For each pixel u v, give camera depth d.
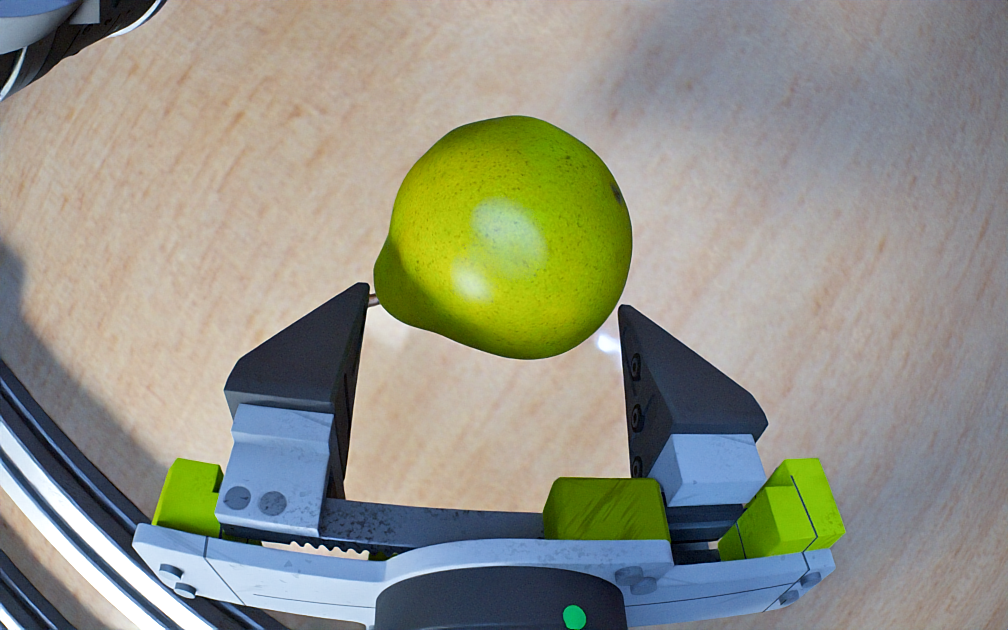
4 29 0.050
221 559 0.102
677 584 0.113
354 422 0.269
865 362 0.275
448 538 0.116
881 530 0.276
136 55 0.265
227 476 0.113
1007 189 0.277
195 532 0.112
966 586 0.278
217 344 0.267
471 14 0.269
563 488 0.114
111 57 0.265
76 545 0.227
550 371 0.271
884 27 0.275
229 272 0.267
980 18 0.277
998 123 0.277
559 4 0.270
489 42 0.270
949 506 0.277
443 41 0.269
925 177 0.275
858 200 0.274
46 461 0.232
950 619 0.278
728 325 0.273
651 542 0.107
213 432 0.267
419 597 0.099
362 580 0.106
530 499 0.271
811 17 0.274
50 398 0.265
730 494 0.131
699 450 0.133
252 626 0.252
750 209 0.273
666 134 0.272
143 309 0.266
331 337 0.147
